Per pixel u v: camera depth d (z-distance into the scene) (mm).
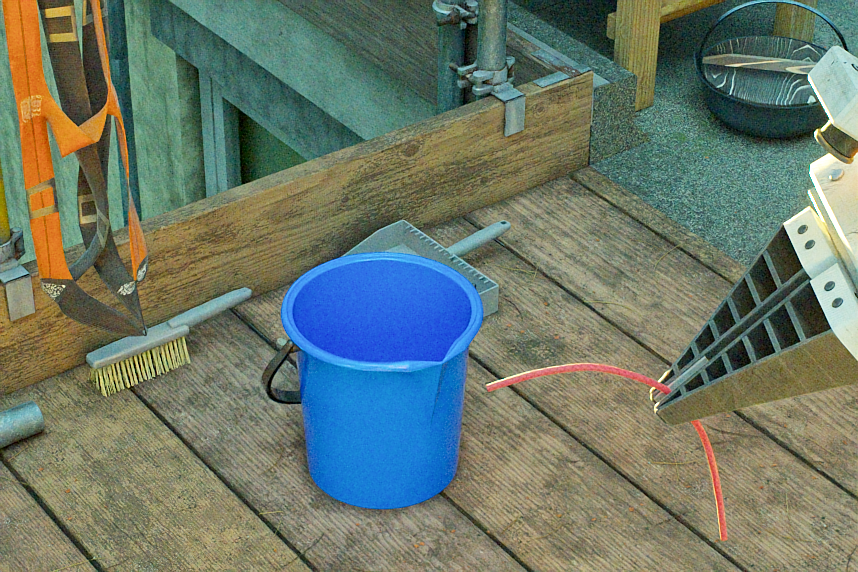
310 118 4383
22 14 2516
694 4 3644
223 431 2892
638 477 2814
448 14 3522
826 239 747
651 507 2760
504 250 3294
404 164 3247
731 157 3556
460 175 3339
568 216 3383
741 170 3519
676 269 3251
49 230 2705
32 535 2701
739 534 2716
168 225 3005
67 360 3006
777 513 2752
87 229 2781
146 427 2898
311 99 4231
